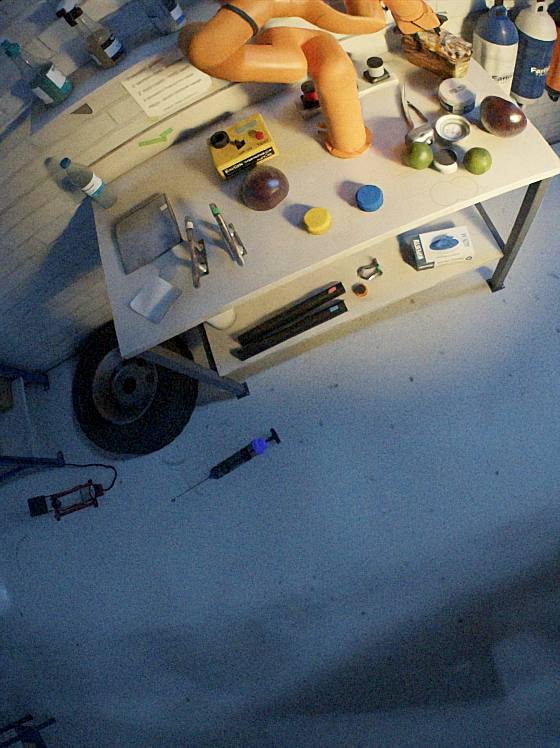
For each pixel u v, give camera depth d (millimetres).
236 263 1100
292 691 1724
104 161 1186
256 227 1102
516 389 1696
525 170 939
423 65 1037
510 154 955
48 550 2171
